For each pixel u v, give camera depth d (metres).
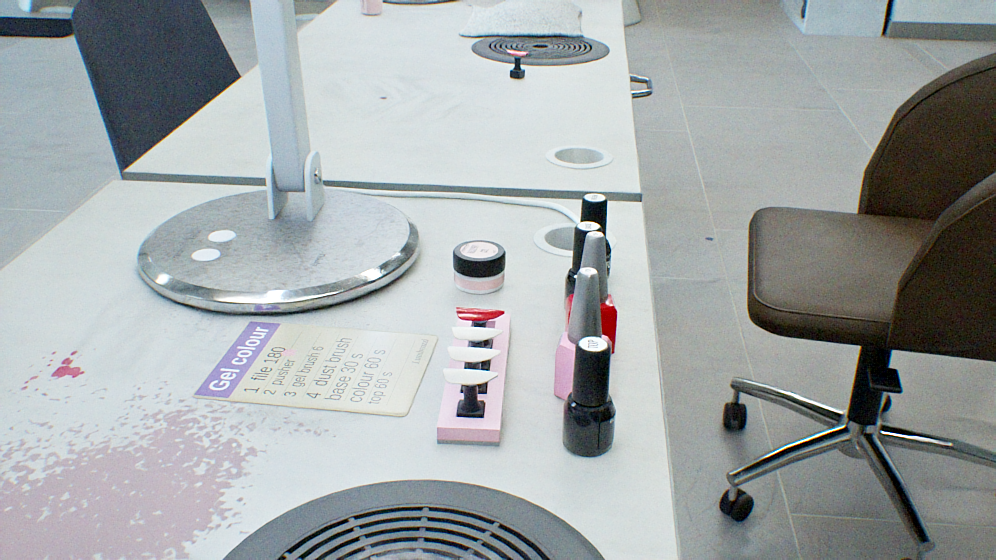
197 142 0.995
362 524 0.476
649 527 0.480
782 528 1.667
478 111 1.100
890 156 1.719
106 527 0.476
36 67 4.354
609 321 0.613
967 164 1.658
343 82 1.204
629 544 0.469
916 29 4.995
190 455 0.528
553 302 0.691
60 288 0.703
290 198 0.814
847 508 1.715
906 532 1.661
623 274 0.732
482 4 1.652
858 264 1.528
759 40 4.959
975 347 1.386
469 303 0.688
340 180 0.970
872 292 1.457
